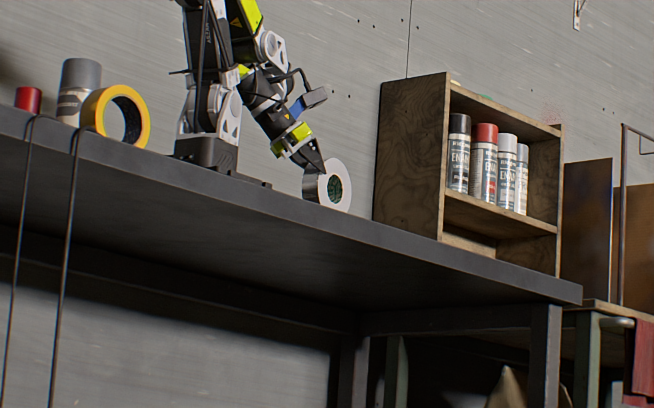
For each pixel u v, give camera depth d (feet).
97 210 7.790
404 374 10.882
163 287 9.246
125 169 6.853
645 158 14.662
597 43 14.195
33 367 8.660
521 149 12.288
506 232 12.149
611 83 14.312
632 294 13.127
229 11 8.025
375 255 8.500
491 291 9.462
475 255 8.908
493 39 12.828
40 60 8.989
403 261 8.628
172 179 7.077
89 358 9.002
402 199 11.129
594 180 12.555
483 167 11.678
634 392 10.049
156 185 7.117
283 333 10.372
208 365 9.776
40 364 8.704
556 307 9.727
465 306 10.111
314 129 10.887
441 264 8.637
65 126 6.604
